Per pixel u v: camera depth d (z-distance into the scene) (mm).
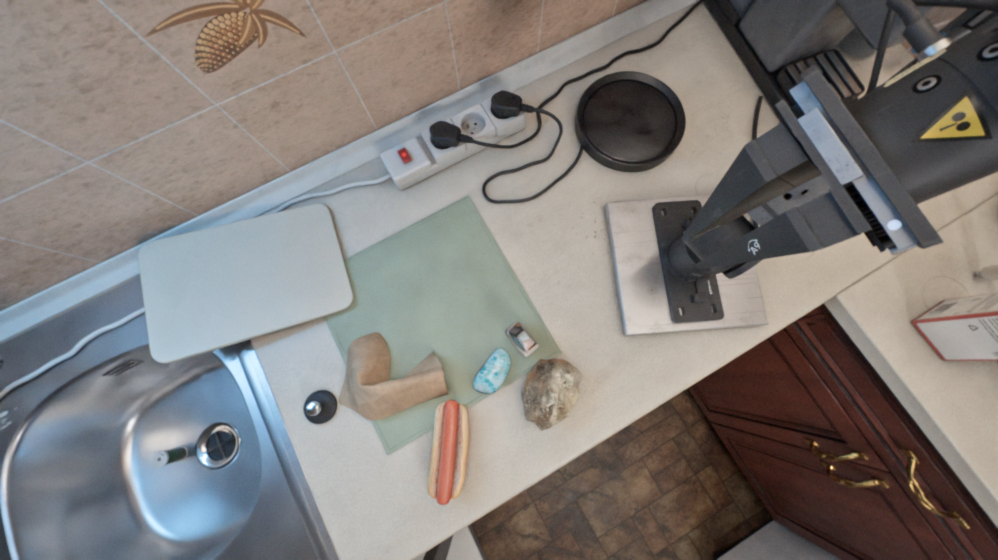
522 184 579
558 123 557
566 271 547
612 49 635
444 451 459
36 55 303
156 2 312
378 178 572
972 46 146
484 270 545
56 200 416
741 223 391
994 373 511
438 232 559
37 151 364
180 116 404
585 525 1228
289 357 520
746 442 1044
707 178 580
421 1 428
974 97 142
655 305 520
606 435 496
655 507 1239
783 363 751
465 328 526
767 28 563
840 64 574
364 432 497
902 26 420
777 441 906
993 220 562
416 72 514
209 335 482
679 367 515
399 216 568
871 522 751
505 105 540
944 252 551
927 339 516
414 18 442
